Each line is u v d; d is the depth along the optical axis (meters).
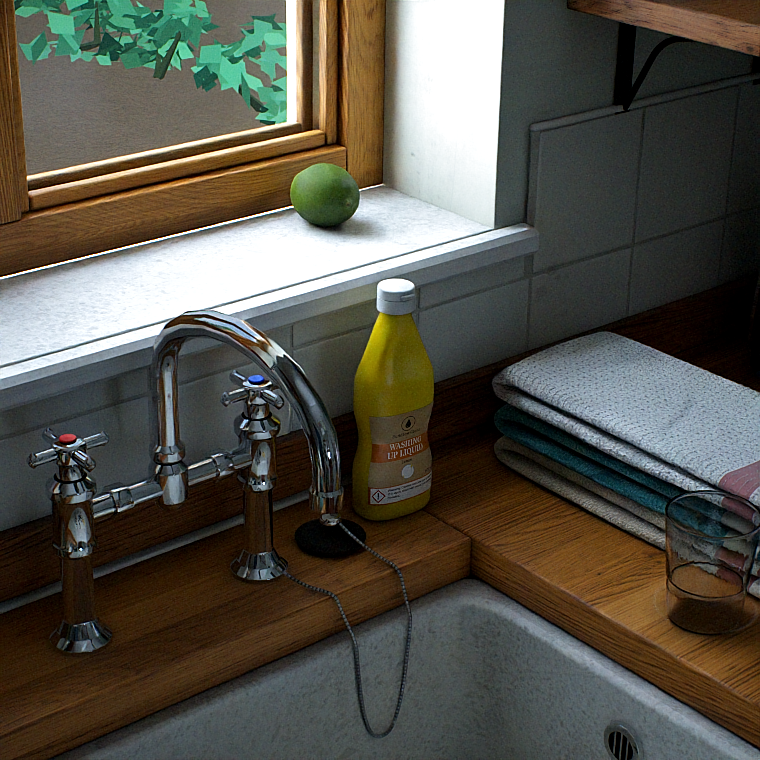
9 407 1.357
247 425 1.429
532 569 1.511
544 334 1.784
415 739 1.571
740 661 1.386
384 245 1.638
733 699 1.351
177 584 1.478
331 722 1.488
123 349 1.410
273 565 1.488
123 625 1.418
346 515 1.594
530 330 1.768
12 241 1.537
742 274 1.977
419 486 1.589
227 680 1.415
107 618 1.428
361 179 1.784
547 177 1.705
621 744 1.435
